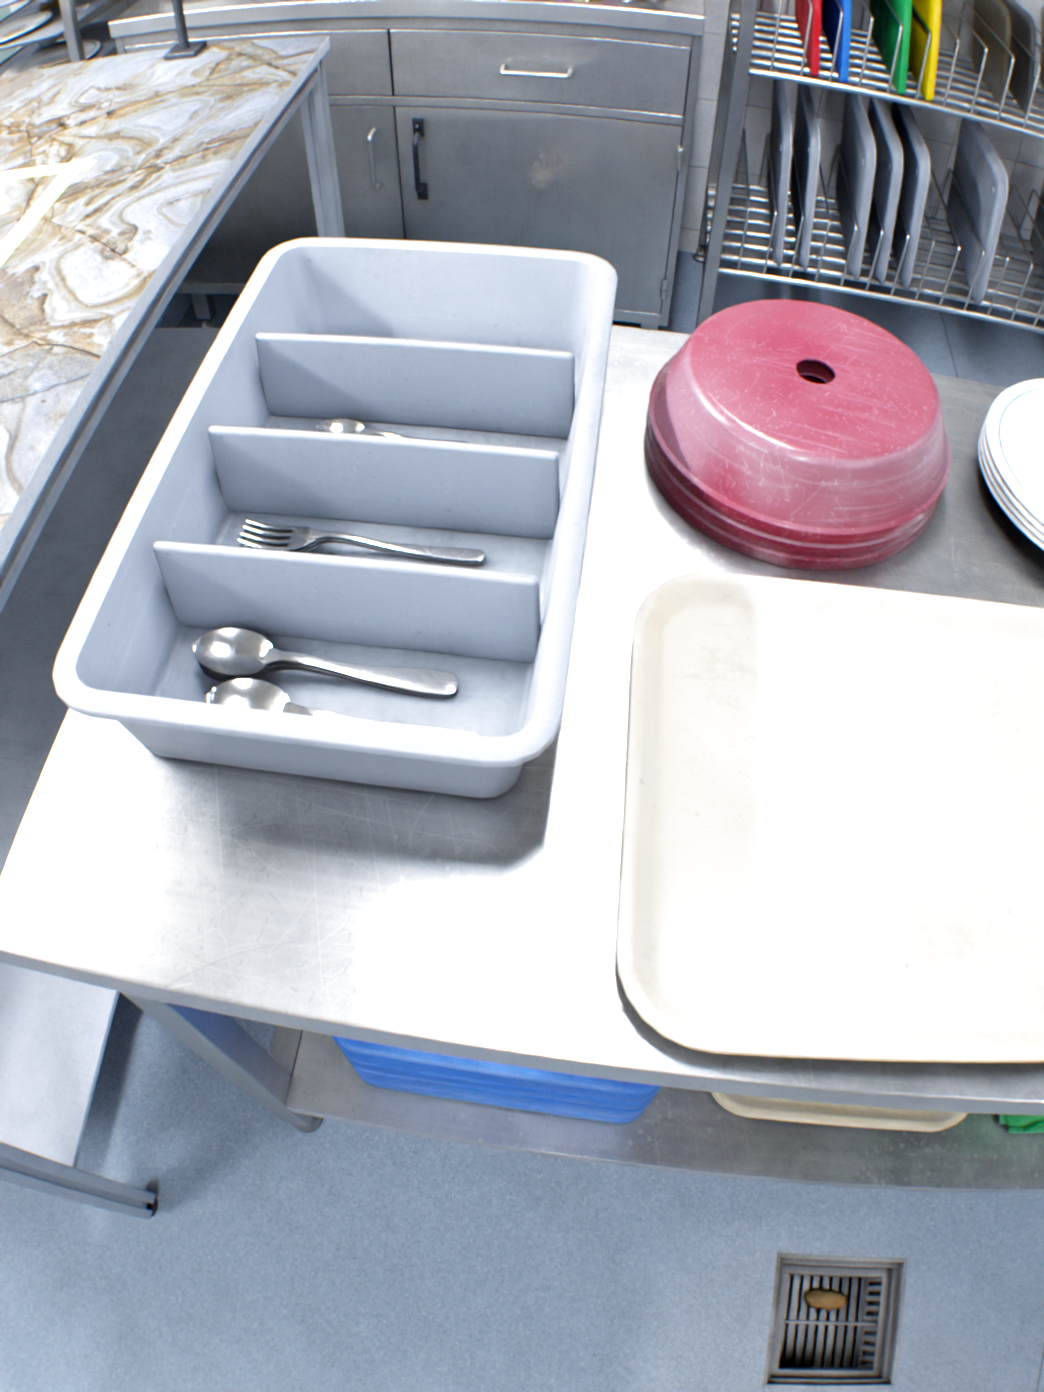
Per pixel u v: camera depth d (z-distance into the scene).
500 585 0.641
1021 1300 1.187
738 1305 1.214
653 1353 1.180
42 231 1.075
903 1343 1.169
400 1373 1.164
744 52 1.614
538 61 1.615
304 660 0.681
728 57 2.003
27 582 1.593
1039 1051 0.537
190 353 1.925
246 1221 1.272
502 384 0.793
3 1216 1.248
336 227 1.703
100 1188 1.089
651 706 0.678
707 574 0.732
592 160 1.783
